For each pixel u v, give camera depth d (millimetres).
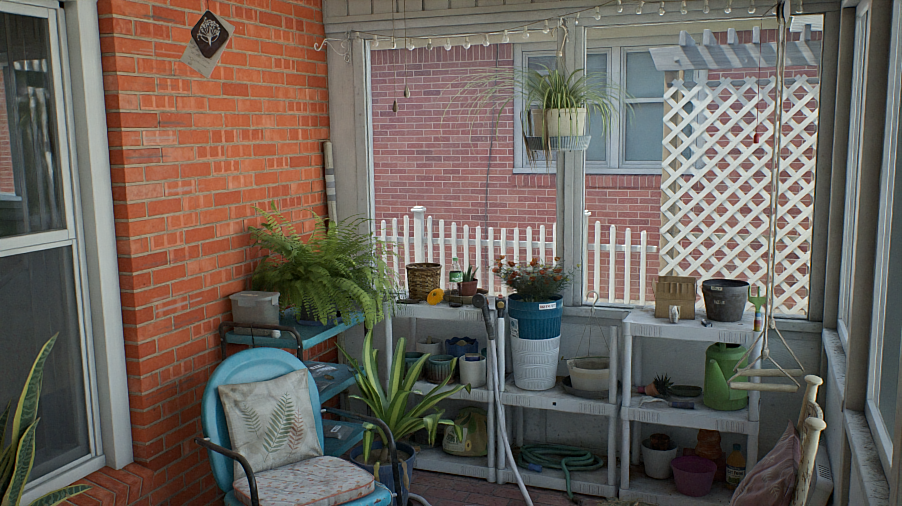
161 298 3337
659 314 3728
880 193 2471
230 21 3685
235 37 3725
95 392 3198
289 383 3298
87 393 3175
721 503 3633
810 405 2313
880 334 2553
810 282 3803
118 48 3060
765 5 3665
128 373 3265
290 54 4155
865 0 3106
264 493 2932
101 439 3238
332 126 4551
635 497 3768
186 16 3411
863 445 2342
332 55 4485
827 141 3671
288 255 3728
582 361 4066
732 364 3623
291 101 4183
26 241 2883
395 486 3058
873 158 2507
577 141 3772
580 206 4117
